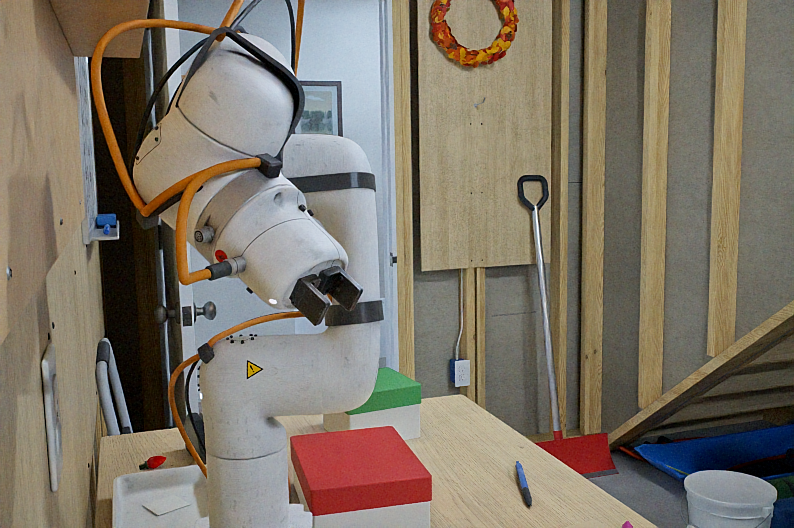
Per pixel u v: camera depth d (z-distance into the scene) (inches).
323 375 30.48
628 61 134.60
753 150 109.23
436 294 140.85
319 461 41.37
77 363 43.88
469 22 132.72
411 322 136.19
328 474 39.64
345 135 183.14
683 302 124.89
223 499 30.94
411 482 38.95
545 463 47.86
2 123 17.42
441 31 128.18
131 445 52.18
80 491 40.27
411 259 134.86
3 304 16.00
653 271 128.01
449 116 133.52
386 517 38.95
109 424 61.55
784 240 105.02
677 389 121.93
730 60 108.91
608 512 41.18
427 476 39.17
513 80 136.43
